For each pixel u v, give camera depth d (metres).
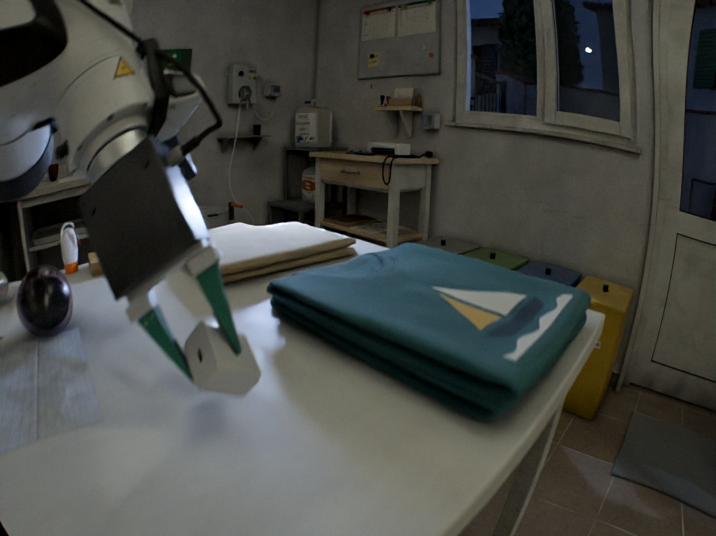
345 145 2.826
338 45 2.701
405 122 2.338
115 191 0.222
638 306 1.555
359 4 2.487
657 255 1.518
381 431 0.298
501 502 1.138
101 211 0.220
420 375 0.349
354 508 0.223
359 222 2.528
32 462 0.188
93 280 0.553
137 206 0.226
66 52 0.185
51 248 1.728
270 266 0.618
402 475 0.253
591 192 1.691
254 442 0.275
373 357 0.391
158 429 0.268
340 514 0.218
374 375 0.373
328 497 0.231
